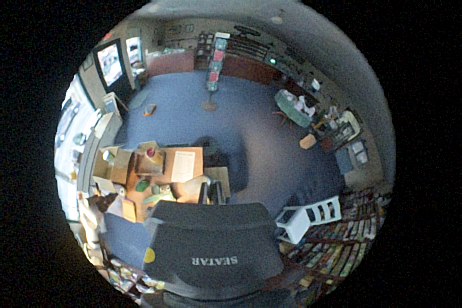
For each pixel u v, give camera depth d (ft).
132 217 1.189
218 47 2.706
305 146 7.197
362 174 4.389
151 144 3.839
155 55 5.243
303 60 9.561
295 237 2.652
